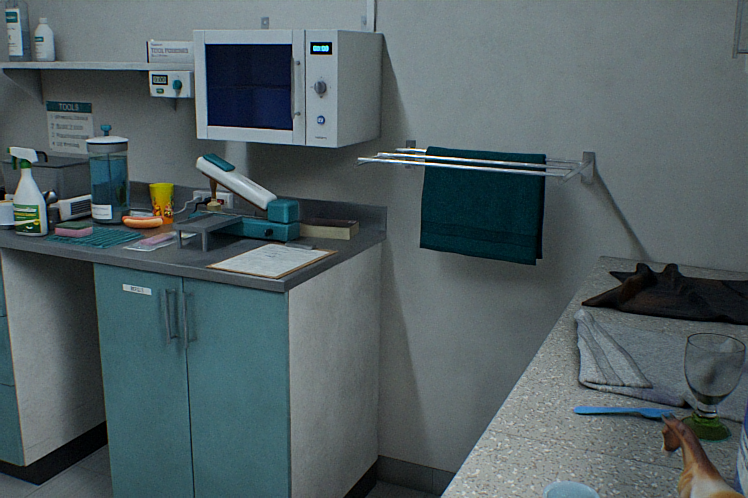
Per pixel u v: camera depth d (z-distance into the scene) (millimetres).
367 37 2242
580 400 1273
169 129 2754
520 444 1127
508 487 1013
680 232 2109
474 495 994
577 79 2134
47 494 2573
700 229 2086
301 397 2080
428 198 2248
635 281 1843
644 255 2164
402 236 2464
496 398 2452
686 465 844
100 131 2890
